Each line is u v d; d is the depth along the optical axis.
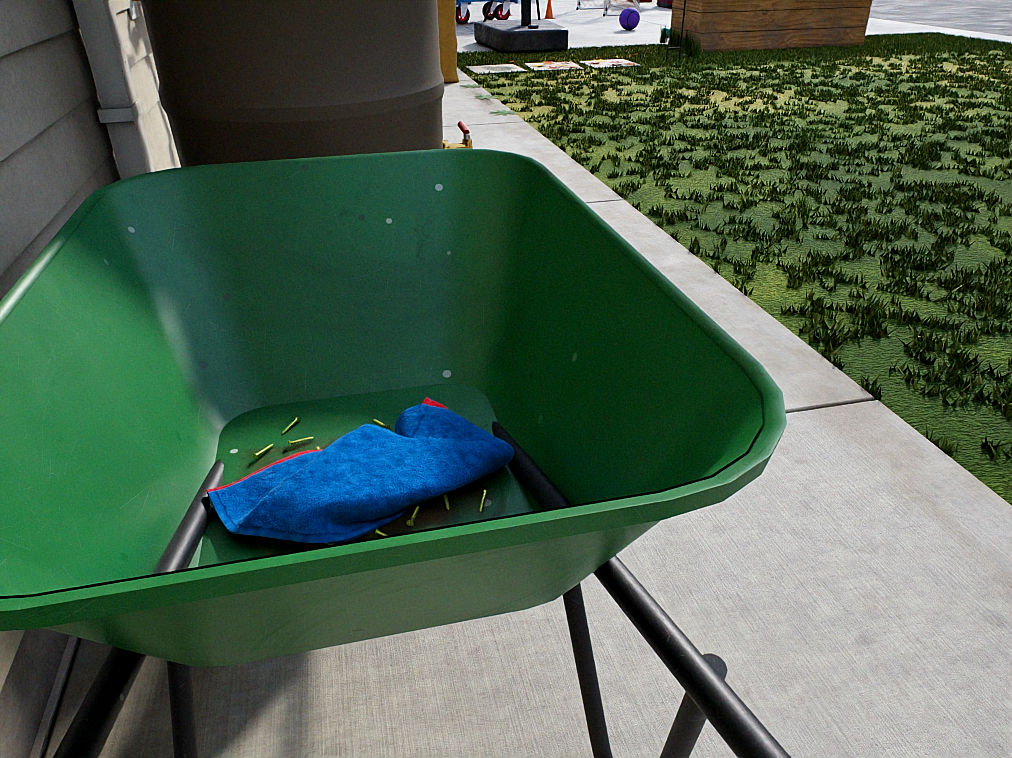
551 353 0.875
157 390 0.857
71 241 0.834
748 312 1.973
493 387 0.988
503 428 0.918
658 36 7.541
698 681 0.519
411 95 1.425
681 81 5.122
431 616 0.589
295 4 1.247
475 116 4.217
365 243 1.079
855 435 1.482
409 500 0.770
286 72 1.295
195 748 0.767
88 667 1.027
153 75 2.029
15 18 1.126
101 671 0.556
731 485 0.445
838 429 1.500
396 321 1.049
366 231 1.085
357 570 0.403
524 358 0.944
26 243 1.054
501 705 0.968
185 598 0.385
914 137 3.671
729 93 4.721
